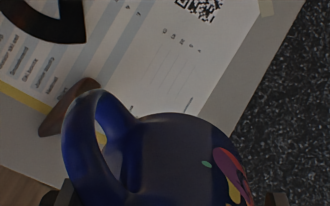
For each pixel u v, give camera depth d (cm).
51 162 53.5
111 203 19.7
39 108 52.0
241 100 55.9
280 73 136.1
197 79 54.4
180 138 24.8
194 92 54.7
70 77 51.9
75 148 20.0
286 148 141.4
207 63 54.2
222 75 54.8
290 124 140.0
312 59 136.9
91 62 51.9
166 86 53.9
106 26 51.4
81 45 51.4
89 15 50.9
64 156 20.2
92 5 50.7
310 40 135.6
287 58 135.5
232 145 27.7
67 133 20.7
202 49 53.8
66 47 51.2
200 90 54.7
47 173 53.7
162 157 23.1
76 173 19.8
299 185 144.7
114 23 51.5
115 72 52.6
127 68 52.8
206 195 20.7
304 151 142.6
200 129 26.4
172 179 21.3
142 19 51.9
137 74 53.1
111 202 19.7
